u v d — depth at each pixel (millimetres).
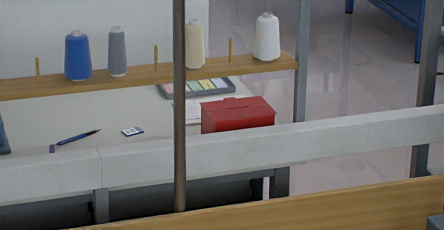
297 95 2474
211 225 2179
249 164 2415
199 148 2356
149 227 2133
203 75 2376
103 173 2305
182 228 2159
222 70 2389
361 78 5446
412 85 5363
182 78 2047
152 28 2990
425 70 3047
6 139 2570
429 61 3039
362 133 2480
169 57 3043
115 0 2921
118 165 2309
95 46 2954
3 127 2520
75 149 2549
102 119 2717
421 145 3148
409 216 2335
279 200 2214
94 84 2303
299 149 2442
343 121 2475
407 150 4648
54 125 2679
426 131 2536
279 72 5514
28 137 2610
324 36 6051
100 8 2915
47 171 2260
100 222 2351
